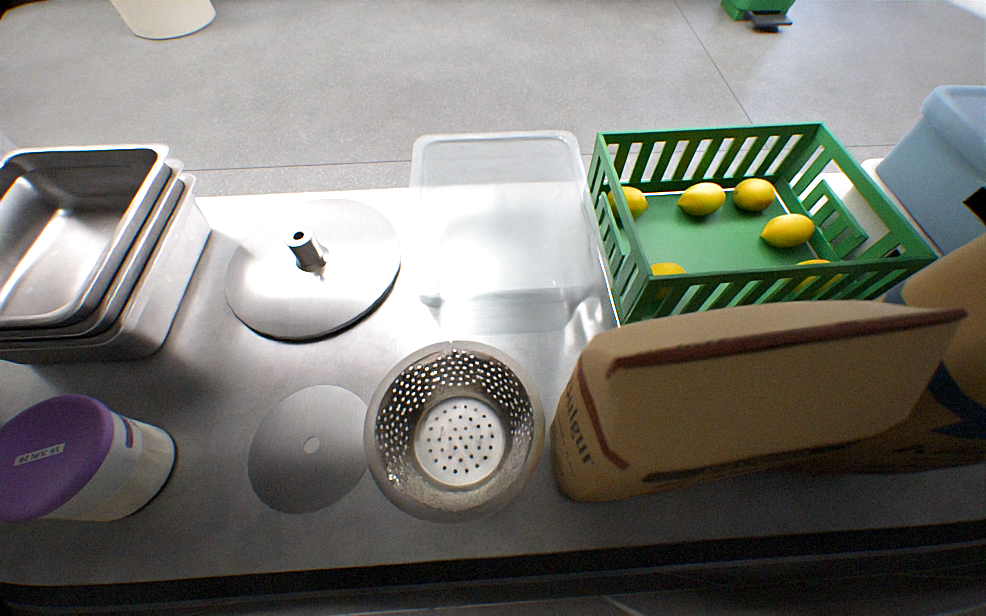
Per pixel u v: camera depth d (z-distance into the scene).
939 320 0.246
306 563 0.464
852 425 0.265
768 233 0.679
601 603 0.344
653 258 0.686
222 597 0.623
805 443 0.267
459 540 0.478
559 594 0.416
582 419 0.315
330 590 0.619
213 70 1.412
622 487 0.337
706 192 0.695
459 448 0.515
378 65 1.430
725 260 0.685
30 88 1.355
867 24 1.609
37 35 1.552
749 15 1.645
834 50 1.500
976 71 1.437
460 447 0.515
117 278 0.518
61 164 0.623
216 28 1.571
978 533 0.671
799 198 0.725
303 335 0.604
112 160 0.623
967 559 0.440
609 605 0.332
